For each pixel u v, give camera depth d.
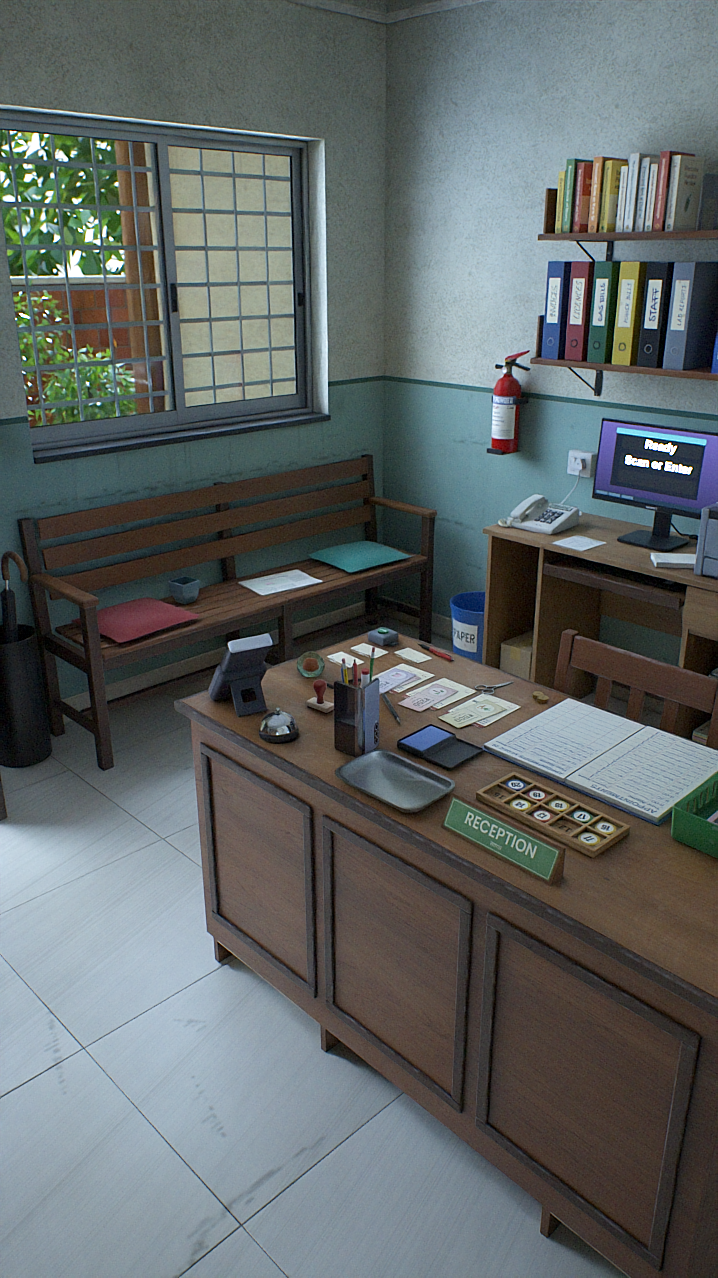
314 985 2.096
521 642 3.776
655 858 1.604
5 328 3.162
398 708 2.136
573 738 1.978
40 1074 2.130
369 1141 1.967
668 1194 1.481
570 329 3.345
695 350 3.112
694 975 1.343
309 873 1.990
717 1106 1.377
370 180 4.068
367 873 1.854
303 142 3.899
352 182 4.004
